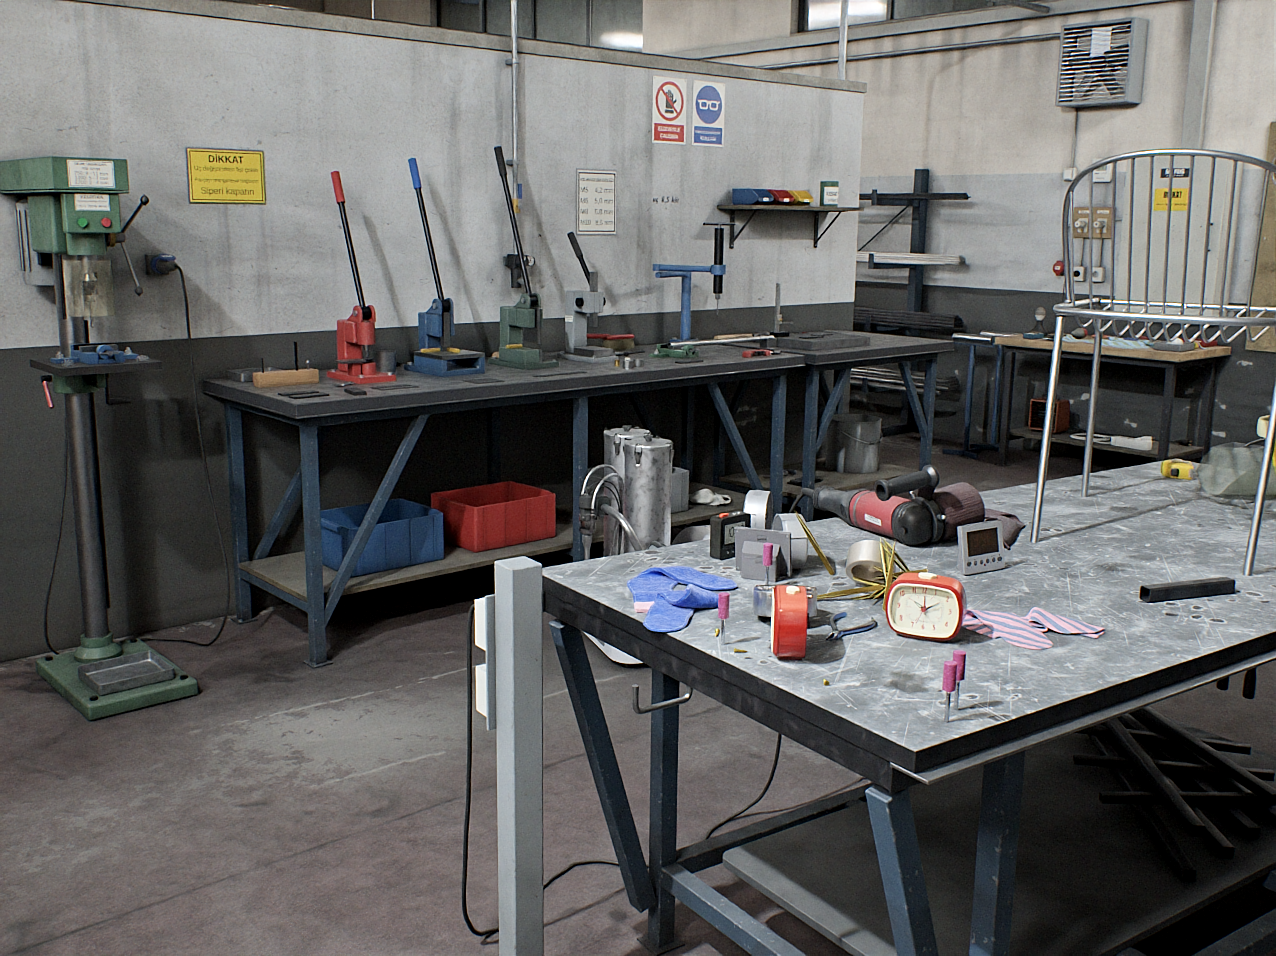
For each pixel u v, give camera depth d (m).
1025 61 7.508
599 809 3.024
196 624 4.341
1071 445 7.599
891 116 8.290
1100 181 7.216
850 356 5.394
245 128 4.194
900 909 1.613
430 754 3.320
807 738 1.648
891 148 8.323
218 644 4.143
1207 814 2.614
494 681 2.098
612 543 4.103
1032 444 7.802
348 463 4.661
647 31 9.956
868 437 5.939
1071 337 7.034
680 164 5.514
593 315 4.861
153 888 2.648
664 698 2.340
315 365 4.506
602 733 2.269
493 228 4.917
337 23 4.339
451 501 4.544
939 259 7.886
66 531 4.022
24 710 3.579
